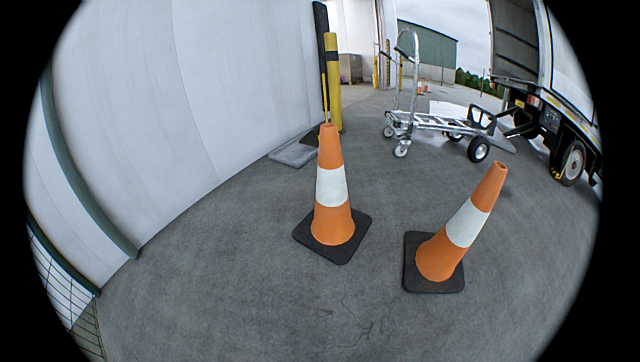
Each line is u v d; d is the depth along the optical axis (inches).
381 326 15.25
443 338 10.59
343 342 14.33
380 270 22.31
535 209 18.13
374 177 40.90
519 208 21.55
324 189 21.88
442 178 37.14
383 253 24.62
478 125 40.55
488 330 7.34
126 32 9.19
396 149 45.59
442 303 15.07
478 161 39.52
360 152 51.55
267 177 45.68
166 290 18.95
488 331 7.20
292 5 39.28
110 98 13.58
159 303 16.28
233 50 33.70
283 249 27.54
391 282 20.32
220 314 17.52
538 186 23.01
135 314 11.98
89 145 11.74
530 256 11.22
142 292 16.77
